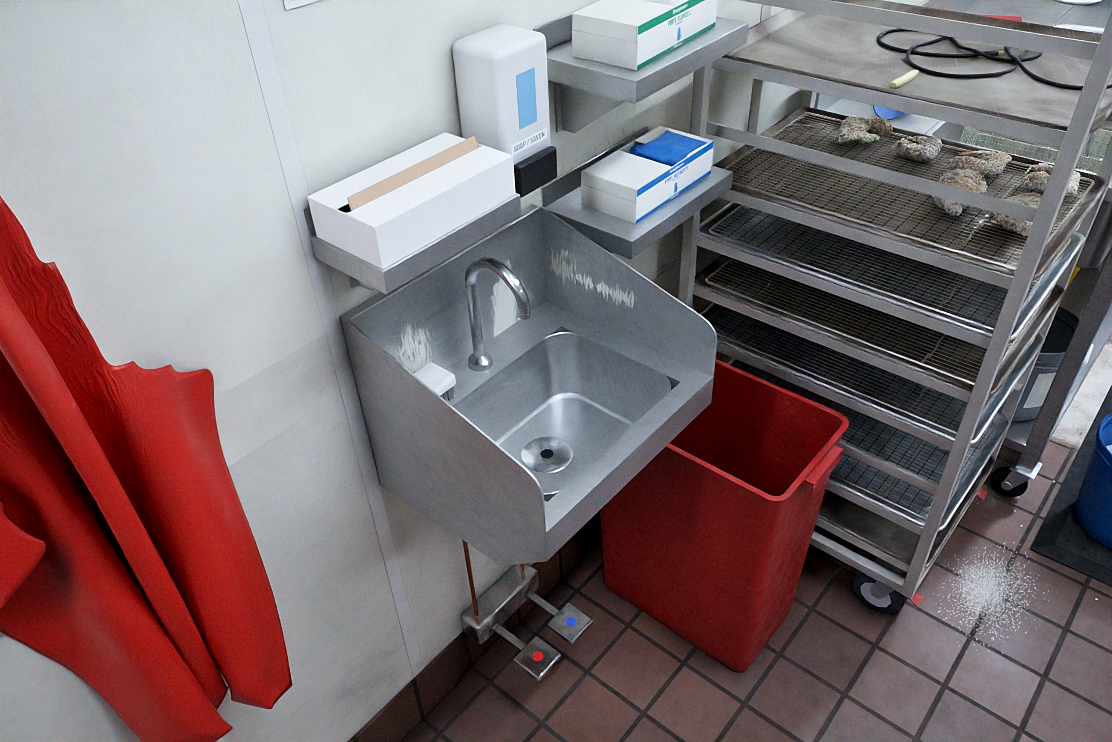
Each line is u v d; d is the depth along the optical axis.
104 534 1.022
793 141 1.914
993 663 1.959
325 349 1.255
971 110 1.344
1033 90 1.437
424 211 1.096
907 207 1.661
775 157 1.856
